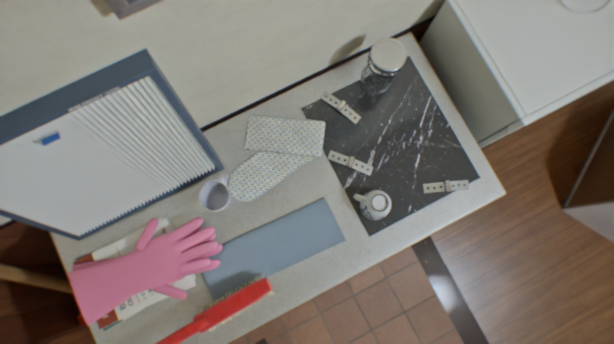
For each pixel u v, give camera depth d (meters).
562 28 0.912
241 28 0.670
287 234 0.949
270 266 0.937
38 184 0.696
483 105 0.979
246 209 0.967
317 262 0.951
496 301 1.820
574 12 0.919
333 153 0.987
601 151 1.881
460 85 1.030
